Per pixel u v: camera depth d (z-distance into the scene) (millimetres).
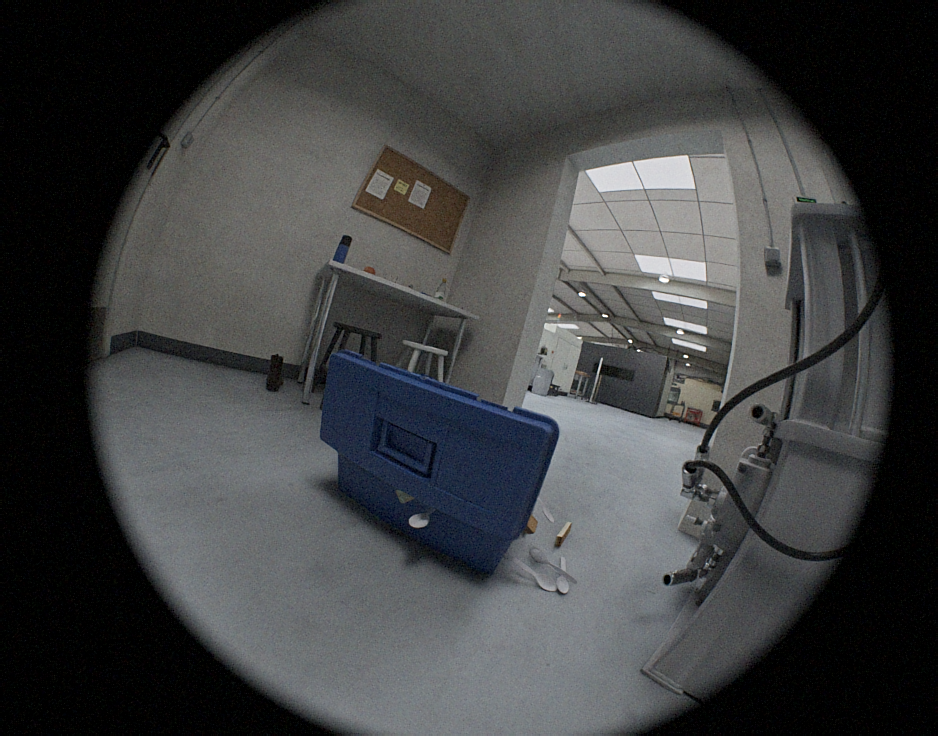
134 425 308
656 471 1590
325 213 1373
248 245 1092
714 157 2528
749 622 135
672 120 953
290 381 1397
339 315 1618
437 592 383
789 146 468
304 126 1048
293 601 240
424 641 262
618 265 8202
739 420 706
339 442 519
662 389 8557
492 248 1893
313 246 1385
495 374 1634
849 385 155
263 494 448
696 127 849
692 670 149
